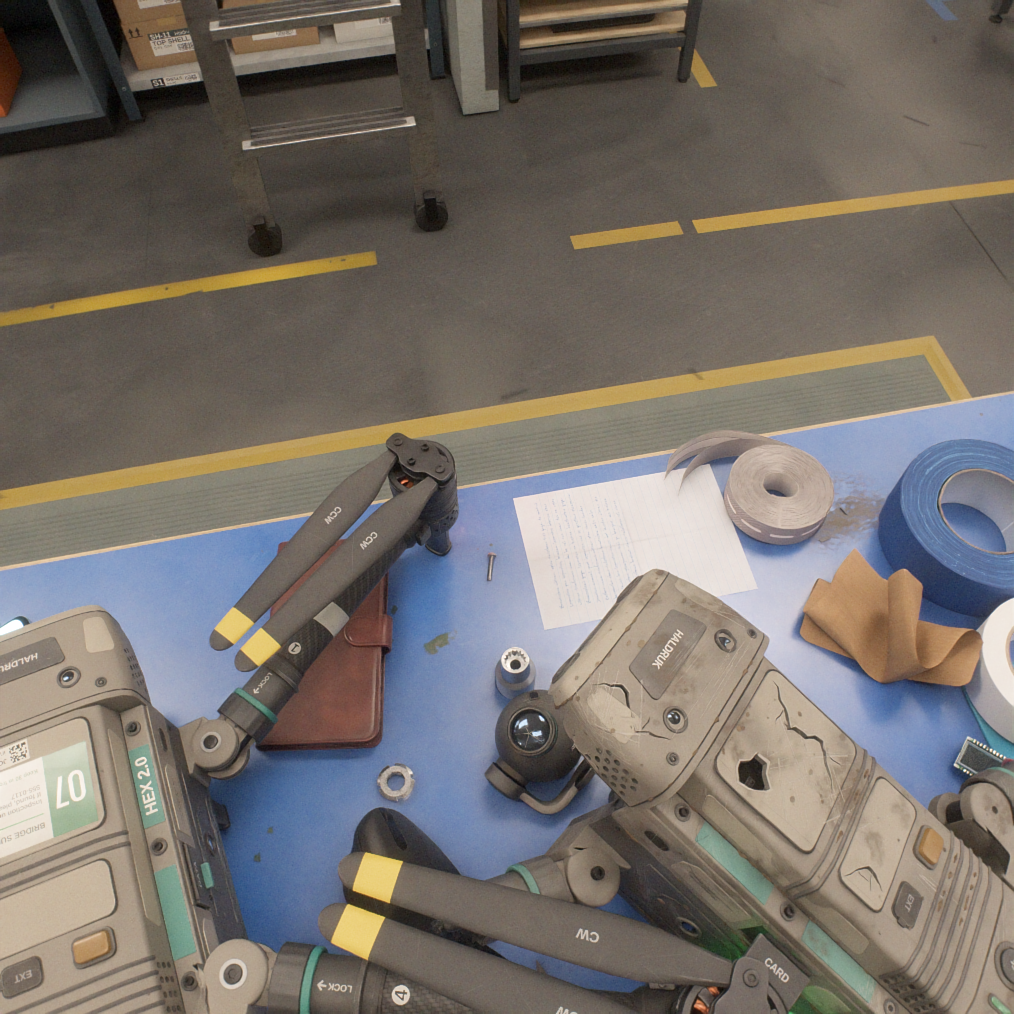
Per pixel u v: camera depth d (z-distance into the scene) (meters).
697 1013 0.369
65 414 1.769
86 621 0.492
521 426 1.725
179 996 0.399
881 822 0.420
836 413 1.731
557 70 2.406
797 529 0.682
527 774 0.572
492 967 0.360
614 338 1.852
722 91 2.341
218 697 0.644
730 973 0.355
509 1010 0.348
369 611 0.660
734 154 2.189
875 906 0.392
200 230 2.067
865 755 0.437
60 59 2.314
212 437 1.729
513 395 1.772
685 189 2.115
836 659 0.652
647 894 0.453
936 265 1.962
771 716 0.424
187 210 2.109
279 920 0.561
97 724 0.453
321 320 1.896
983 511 0.716
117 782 0.441
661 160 2.178
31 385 1.814
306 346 1.855
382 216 2.079
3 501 1.653
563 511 0.726
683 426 1.719
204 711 0.638
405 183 2.145
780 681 0.437
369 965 0.400
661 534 0.713
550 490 0.738
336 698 0.623
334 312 1.908
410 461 0.587
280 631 0.529
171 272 1.990
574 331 1.864
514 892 0.377
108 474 1.685
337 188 2.140
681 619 0.437
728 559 0.699
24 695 0.460
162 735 0.490
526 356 1.828
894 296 1.909
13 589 0.696
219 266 1.997
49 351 1.866
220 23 1.602
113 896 0.404
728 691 0.421
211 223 2.080
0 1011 0.377
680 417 1.731
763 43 2.473
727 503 0.717
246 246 2.032
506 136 2.242
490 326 1.876
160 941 0.407
